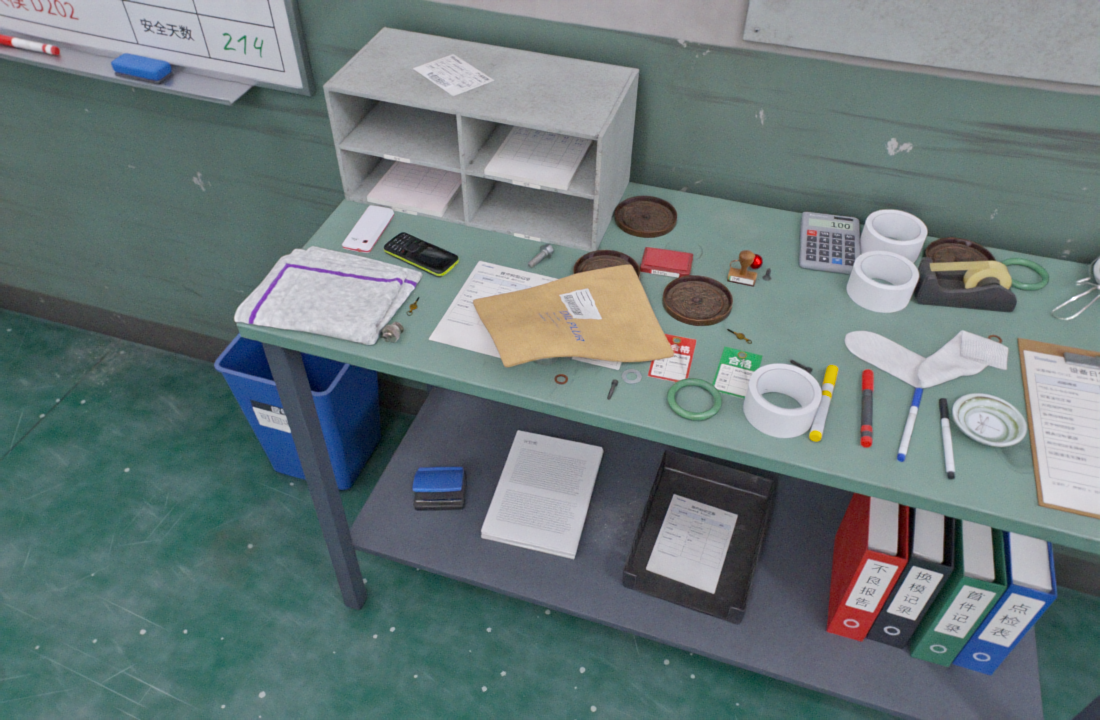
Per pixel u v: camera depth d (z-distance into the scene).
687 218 1.595
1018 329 1.389
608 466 2.046
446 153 1.526
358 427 2.217
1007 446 1.221
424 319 1.399
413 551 1.882
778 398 1.282
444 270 1.464
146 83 1.799
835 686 1.679
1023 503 1.154
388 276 1.447
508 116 1.401
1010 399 1.283
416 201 1.595
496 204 1.609
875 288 1.389
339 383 2.019
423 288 1.453
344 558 1.885
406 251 1.496
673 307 1.417
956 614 1.586
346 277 1.445
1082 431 1.236
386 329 1.346
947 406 1.261
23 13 1.889
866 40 1.372
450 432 2.117
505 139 1.543
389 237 1.549
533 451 2.046
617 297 1.418
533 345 1.282
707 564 1.854
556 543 1.869
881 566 1.561
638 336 1.363
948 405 1.274
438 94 1.448
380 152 1.526
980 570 1.526
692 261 1.507
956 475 1.185
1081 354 1.346
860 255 1.442
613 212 1.595
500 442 2.096
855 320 1.402
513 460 2.027
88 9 1.823
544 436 2.079
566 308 1.388
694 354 1.346
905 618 1.660
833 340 1.369
